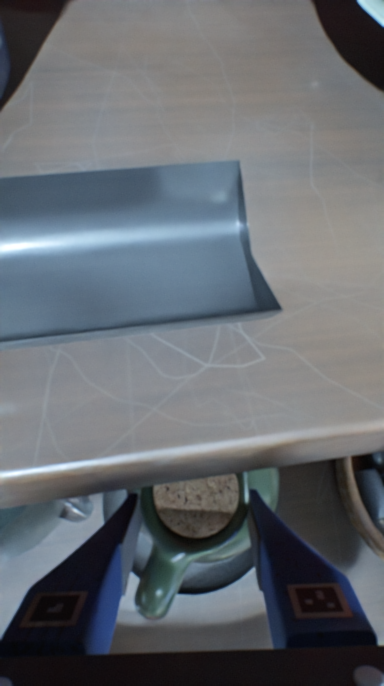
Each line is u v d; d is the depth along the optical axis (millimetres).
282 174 113
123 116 117
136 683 97
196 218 98
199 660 102
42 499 95
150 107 119
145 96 120
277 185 111
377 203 112
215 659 102
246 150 115
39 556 428
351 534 459
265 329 95
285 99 124
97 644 124
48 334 86
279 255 103
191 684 96
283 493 470
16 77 119
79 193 91
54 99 117
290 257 103
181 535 192
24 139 111
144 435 84
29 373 87
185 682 97
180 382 89
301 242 105
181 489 179
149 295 93
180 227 98
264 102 123
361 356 94
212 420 86
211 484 179
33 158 109
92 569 142
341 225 108
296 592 127
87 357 89
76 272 94
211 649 409
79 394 86
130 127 115
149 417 86
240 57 130
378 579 444
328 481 478
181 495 179
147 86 122
